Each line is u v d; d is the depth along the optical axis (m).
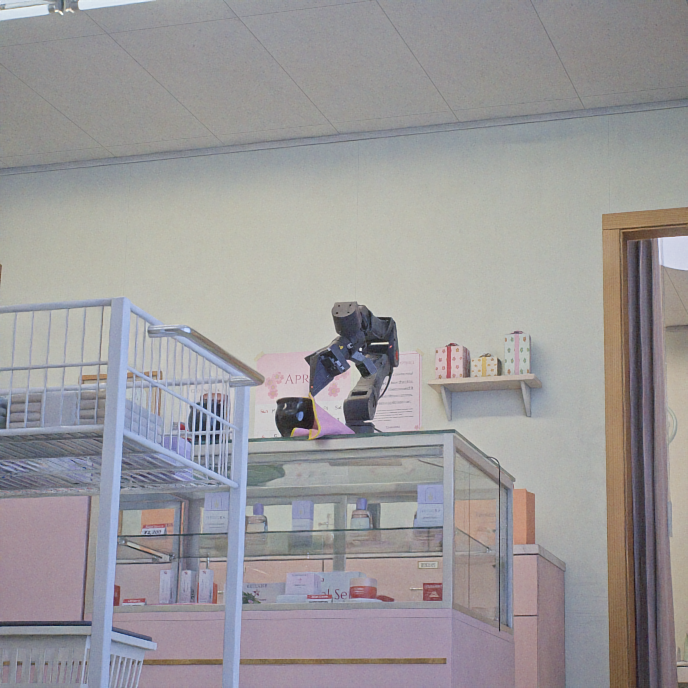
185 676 4.000
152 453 2.651
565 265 6.080
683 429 8.737
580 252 6.074
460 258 6.211
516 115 6.263
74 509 4.197
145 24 5.612
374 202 6.373
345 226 6.386
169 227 6.618
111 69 5.960
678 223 5.977
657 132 6.097
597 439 5.887
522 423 5.984
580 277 6.051
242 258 6.486
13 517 4.244
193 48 5.779
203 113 6.315
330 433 4.050
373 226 6.350
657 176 6.056
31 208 6.835
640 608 5.966
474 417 6.044
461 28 5.584
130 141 6.598
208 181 6.615
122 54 5.839
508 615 4.387
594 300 6.014
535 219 6.158
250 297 6.435
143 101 6.222
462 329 6.140
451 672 3.808
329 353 4.188
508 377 5.905
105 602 2.406
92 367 6.570
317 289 6.357
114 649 2.658
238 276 6.472
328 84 6.037
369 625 3.892
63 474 2.888
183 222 6.604
